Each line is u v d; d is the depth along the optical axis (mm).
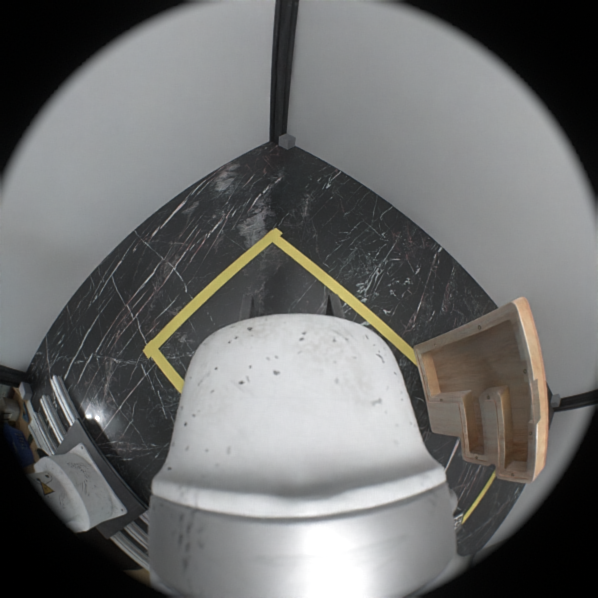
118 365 282
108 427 244
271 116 405
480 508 213
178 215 381
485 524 190
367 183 431
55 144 122
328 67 256
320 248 374
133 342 297
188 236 366
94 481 164
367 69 223
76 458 173
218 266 350
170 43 130
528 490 188
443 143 251
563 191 124
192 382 59
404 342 329
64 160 153
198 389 55
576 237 138
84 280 321
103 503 149
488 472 246
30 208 142
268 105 378
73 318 295
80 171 191
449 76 149
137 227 368
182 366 294
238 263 354
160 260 347
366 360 60
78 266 291
